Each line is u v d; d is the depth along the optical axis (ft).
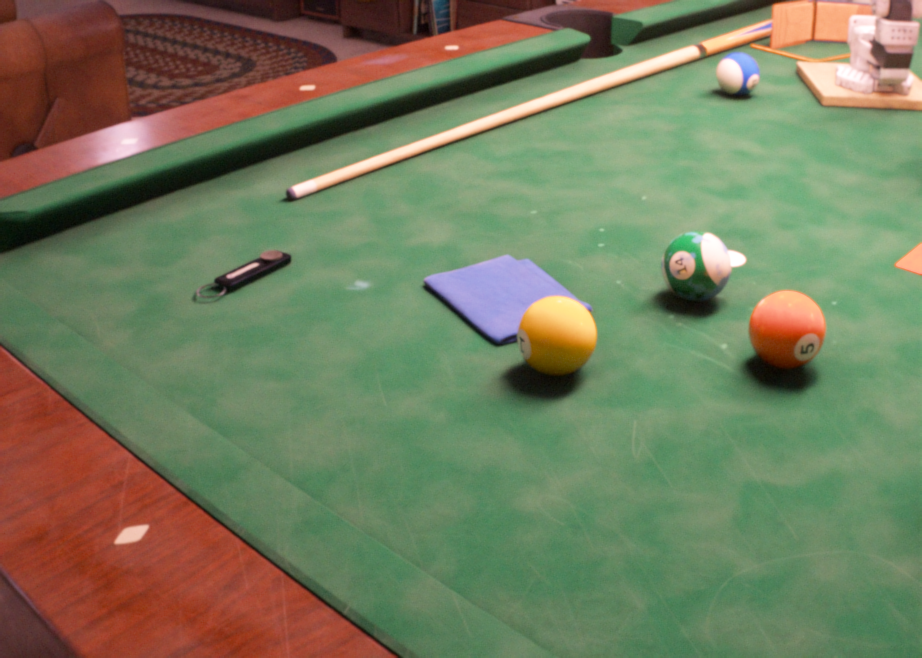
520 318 2.785
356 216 3.454
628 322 2.799
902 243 3.202
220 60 15.126
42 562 1.791
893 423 2.351
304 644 1.625
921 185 3.631
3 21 10.451
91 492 1.969
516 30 5.040
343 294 2.975
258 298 2.967
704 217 3.393
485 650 1.612
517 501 2.158
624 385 2.530
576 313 2.484
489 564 1.993
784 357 2.484
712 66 4.978
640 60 5.071
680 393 2.493
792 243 3.211
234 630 1.652
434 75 4.383
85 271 3.152
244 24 17.128
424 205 3.521
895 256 3.121
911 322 2.761
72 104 8.953
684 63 4.982
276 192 3.659
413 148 3.898
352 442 2.352
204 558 1.805
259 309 2.909
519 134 4.127
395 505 2.155
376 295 2.965
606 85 4.587
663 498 2.151
